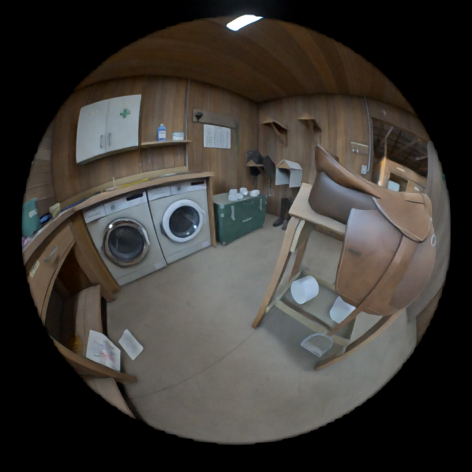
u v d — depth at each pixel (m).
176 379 0.344
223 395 0.292
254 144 2.198
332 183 0.288
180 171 1.504
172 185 1.022
